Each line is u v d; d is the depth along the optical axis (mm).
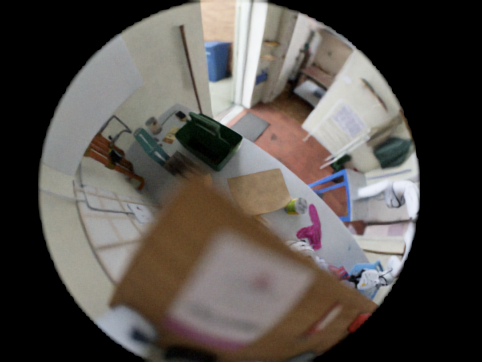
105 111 122
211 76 1866
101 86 72
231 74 2101
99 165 267
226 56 1464
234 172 588
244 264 58
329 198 1485
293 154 1630
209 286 55
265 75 1189
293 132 1729
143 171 587
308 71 1209
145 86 413
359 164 1257
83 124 87
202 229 64
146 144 380
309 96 1743
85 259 59
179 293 53
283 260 60
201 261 59
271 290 53
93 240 94
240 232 64
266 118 1777
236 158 605
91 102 76
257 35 517
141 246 60
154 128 585
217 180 578
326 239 510
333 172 1551
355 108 714
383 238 443
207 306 50
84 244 73
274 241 62
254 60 905
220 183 575
